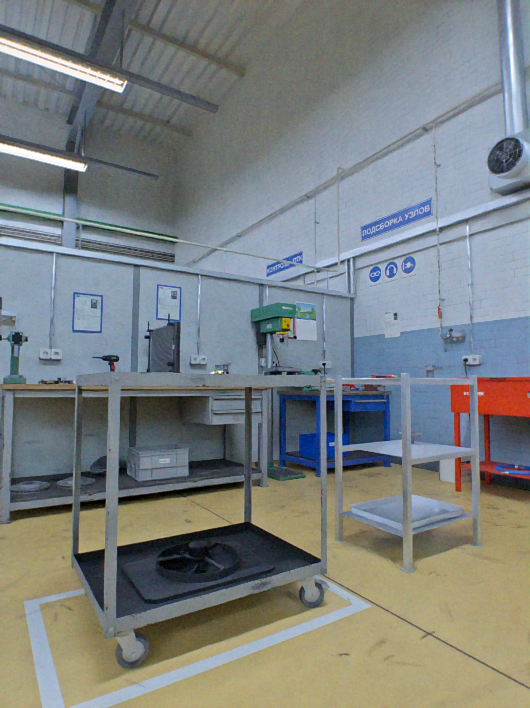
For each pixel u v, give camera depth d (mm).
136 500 3181
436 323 4356
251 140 7703
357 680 1235
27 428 3353
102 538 2385
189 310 4161
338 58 5793
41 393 2765
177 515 2825
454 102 4272
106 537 1235
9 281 3344
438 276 4285
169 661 1320
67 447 3501
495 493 3406
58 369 3500
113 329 3759
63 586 1807
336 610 1632
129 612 1341
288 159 6696
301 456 4354
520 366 3642
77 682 1215
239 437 4376
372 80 5241
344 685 1214
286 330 4145
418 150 4625
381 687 1205
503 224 3788
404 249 4735
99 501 3141
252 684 1219
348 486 3659
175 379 1371
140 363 3871
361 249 5207
